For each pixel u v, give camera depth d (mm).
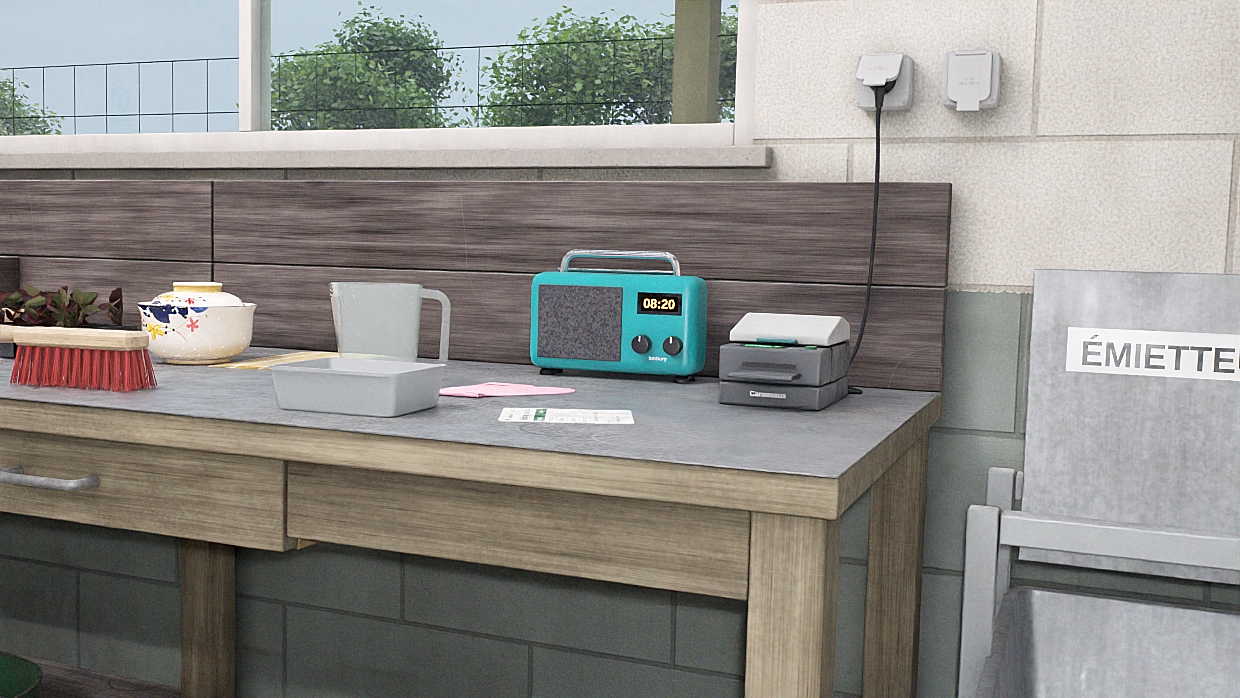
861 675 1781
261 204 2088
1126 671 1598
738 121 1842
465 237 1938
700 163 1787
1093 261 1621
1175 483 1303
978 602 1360
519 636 1998
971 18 1660
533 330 1748
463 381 1647
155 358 1855
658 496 1068
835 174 1746
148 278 2196
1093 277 1321
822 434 1238
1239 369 1272
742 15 1829
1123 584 1633
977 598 1360
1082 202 1621
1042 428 1352
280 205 2073
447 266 1954
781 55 1764
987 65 1600
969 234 1680
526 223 1894
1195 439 1293
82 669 2295
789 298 1740
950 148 1682
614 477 1083
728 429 1256
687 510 1090
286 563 2172
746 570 1073
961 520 1710
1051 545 1326
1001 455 1683
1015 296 1662
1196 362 1287
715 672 1869
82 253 2253
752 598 1072
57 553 2387
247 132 2197
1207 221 1565
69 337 1447
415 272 1978
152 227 2184
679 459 1063
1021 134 1645
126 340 1429
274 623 2192
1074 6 1608
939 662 1736
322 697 2162
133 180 2196
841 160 1741
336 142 2124
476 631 2029
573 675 1964
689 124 1873
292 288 2075
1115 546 1301
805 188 1721
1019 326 1663
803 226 1726
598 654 1944
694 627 1877
